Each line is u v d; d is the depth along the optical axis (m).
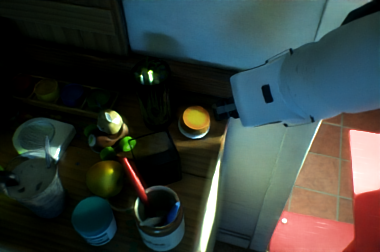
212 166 0.735
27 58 0.875
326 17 0.605
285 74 0.397
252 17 0.663
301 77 0.377
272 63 0.410
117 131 0.737
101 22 0.727
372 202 0.833
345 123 1.901
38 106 0.847
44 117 0.832
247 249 1.519
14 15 0.786
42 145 0.770
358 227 0.798
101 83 0.892
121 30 0.743
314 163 1.760
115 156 0.764
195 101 0.844
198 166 0.737
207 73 0.772
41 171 0.625
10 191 0.604
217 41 0.730
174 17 0.715
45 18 0.765
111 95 0.855
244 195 1.198
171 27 0.737
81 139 0.790
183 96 0.855
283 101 0.408
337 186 1.680
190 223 0.664
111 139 0.744
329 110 0.379
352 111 0.355
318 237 1.526
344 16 0.595
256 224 1.319
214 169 0.735
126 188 0.713
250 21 0.671
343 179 1.701
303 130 0.842
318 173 1.726
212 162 0.741
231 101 0.549
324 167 1.744
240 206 1.269
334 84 0.335
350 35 0.317
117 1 0.695
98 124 0.724
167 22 0.730
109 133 0.730
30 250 0.645
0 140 0.797
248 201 1.223
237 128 0.931
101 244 0.640
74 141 0.787
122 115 0.827
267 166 1.026
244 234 1.450
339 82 0.329
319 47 0.353
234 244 1.522
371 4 0.358
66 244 0.649
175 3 0.688
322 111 0.386
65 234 0.660
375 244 0.774
